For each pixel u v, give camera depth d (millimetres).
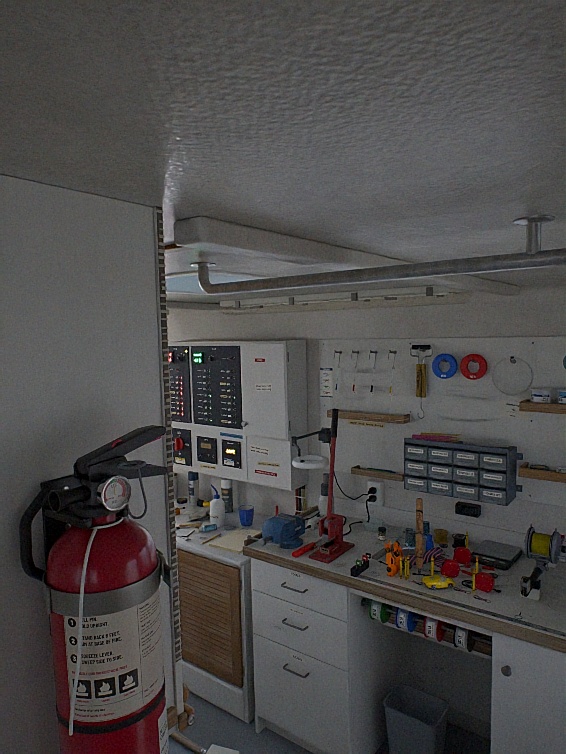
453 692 2454
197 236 728
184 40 292
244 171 533
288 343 2679
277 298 2388
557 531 2145
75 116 390
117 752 510
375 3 263
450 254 1163
